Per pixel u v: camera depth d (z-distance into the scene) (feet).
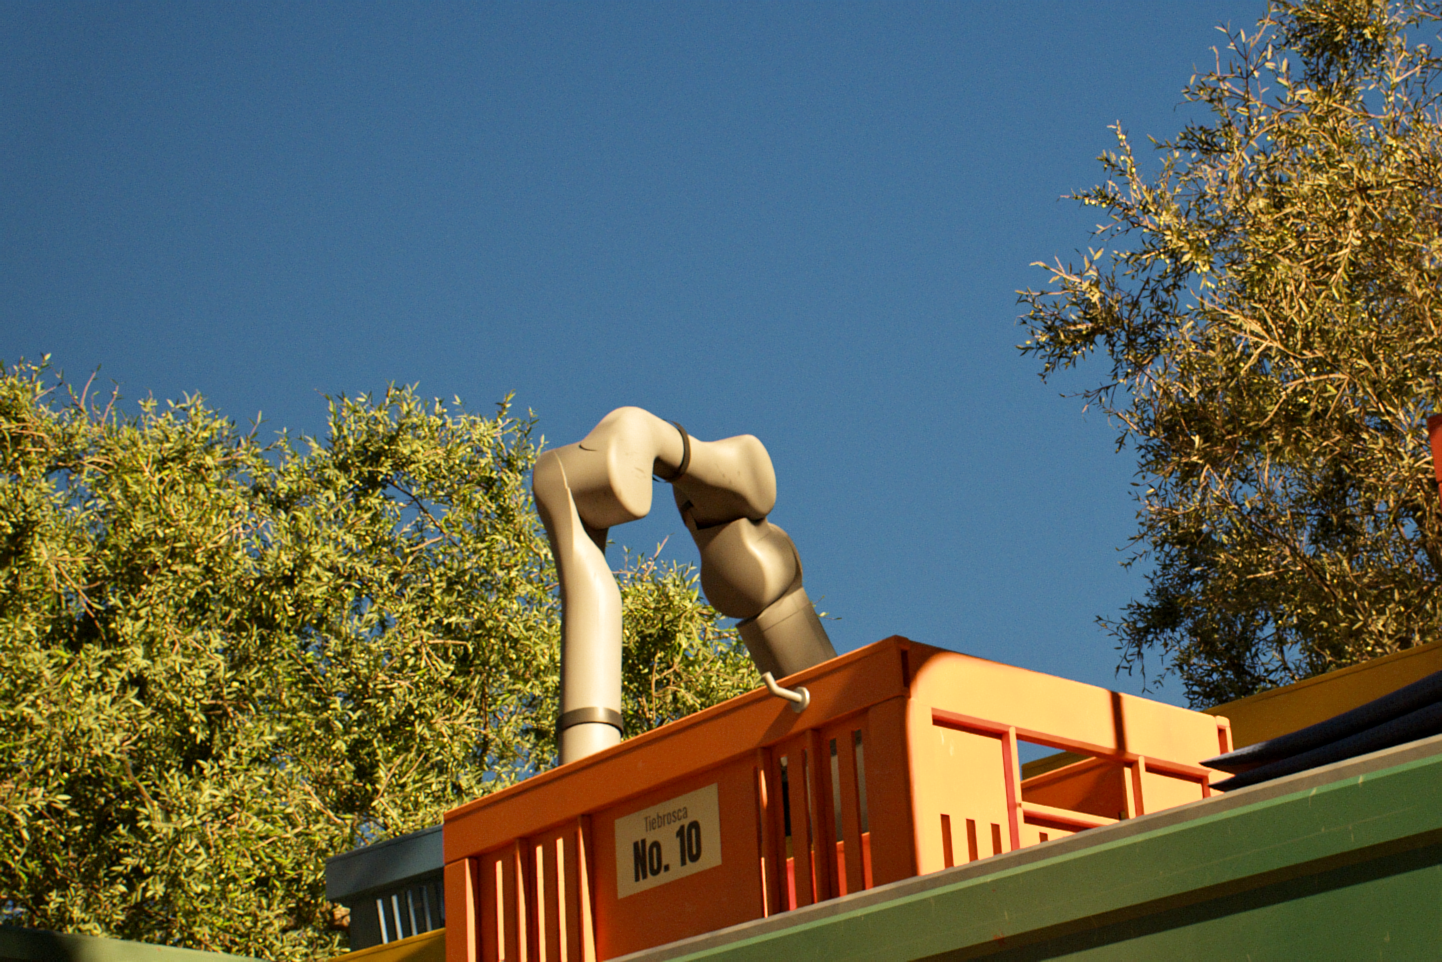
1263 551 37.273
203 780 29.561
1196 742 5.262
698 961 3.908
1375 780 3.308
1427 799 3.257
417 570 33.113
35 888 31.774
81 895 31.169
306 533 30.749
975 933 3.616
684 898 4.951
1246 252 32.632
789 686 4.822
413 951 8.098
